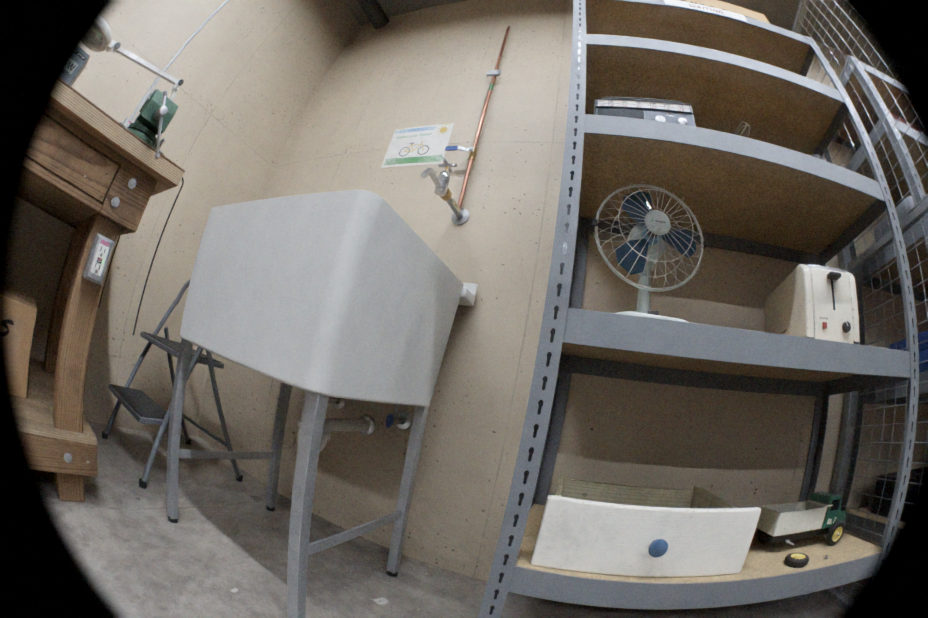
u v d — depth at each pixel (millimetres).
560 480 743
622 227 1070
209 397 1389
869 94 484
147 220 1026
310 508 511
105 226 488
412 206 1319
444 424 1065
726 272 948
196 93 1081
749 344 488
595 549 485
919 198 370
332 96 1740
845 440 627
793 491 688
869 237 768
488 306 1130
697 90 821
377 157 1455
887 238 512
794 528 431
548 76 1345
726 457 806
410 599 702
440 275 872
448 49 1585
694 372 896
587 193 977
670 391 913
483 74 1447
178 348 936
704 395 879
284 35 1443
